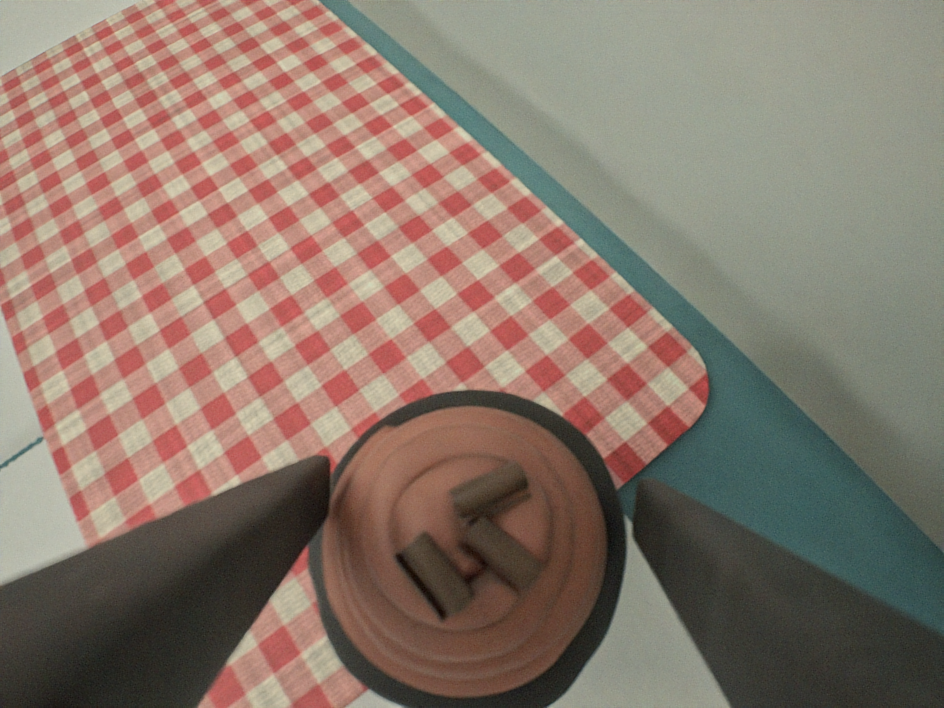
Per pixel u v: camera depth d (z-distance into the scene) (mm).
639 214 284
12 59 250
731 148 210
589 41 238
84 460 157
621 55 228
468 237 184
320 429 158
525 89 301
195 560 57
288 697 128
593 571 95
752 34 173
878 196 169
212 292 180
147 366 169
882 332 198
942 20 125
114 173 206
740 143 204
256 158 205
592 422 155
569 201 196
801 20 157
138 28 248
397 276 179
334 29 237
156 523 64
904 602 132
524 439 102
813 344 233
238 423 160
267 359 168
